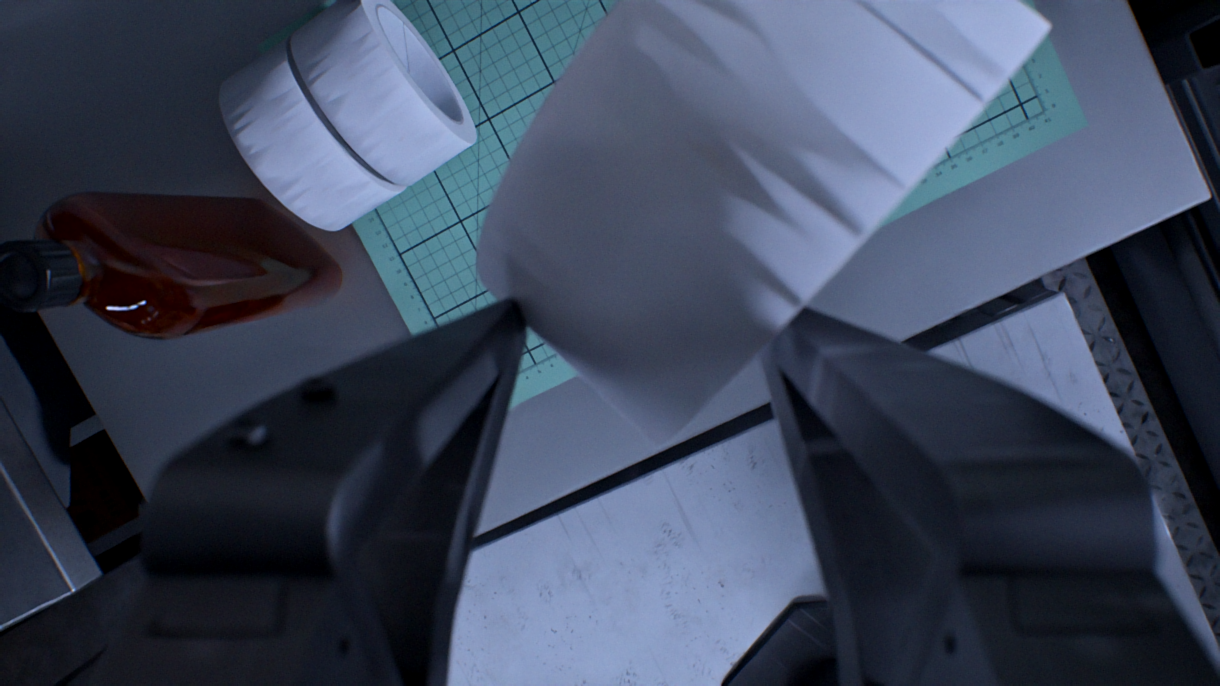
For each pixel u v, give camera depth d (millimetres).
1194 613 506
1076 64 456
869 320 493
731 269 107
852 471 116
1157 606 68
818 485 114
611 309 120
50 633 1643
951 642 74
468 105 501
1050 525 70
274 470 75
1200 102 821
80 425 1073
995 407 85
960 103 103
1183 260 955
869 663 100
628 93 107
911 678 84
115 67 530
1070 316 488
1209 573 1123
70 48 532
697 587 547
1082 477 72
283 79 407
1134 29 449
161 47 524
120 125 536
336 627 73
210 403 560
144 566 73
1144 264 1098
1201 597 1129
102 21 527
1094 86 457
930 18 107
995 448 76
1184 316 1060
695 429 518
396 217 519
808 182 103
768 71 103
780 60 103
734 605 545
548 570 559
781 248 104
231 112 414
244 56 518
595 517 548
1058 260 474
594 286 120
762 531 535
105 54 530
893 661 101
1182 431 1297
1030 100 459
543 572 559
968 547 70
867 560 106
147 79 529
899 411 86
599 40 107
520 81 495
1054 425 80
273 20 512
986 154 467
